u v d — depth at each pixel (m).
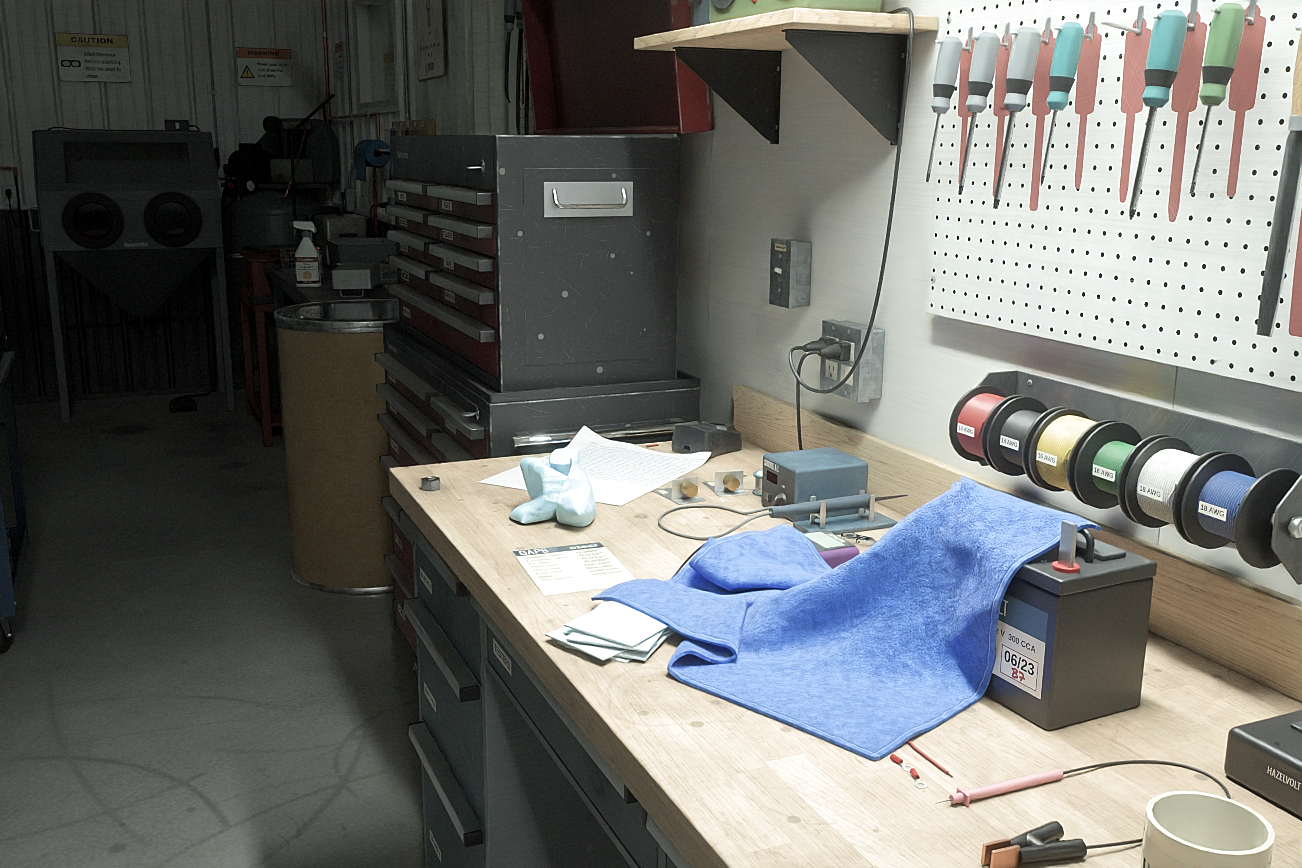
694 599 1.465
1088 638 1.193
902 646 1.310
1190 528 1.264
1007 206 1.614
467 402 2.429
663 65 2.524
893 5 1.840
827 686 1.280
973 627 1.256
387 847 2.585
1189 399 1.389
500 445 2.308
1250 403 1.314
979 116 1.650
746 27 1.771
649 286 2.404
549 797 1.869
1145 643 1.233
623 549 1.723
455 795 1.973
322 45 7.100
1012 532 1.246
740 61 2.137
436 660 1.942
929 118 1.783
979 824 1.033
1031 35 1.491
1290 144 1.176
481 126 4.436
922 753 1.146
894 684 1.285
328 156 6.817
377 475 3.952
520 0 3.080
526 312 2.313
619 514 1.885
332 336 3.838
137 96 6.769
